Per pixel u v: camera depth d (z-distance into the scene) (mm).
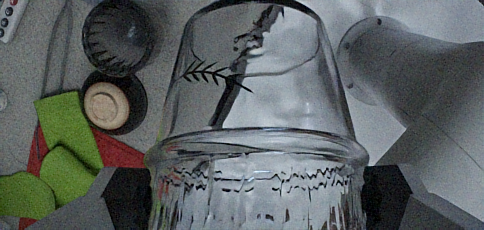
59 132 444
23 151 469
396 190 87
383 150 490
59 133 444
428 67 238
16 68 428
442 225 75
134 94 409
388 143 486
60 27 407
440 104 194
